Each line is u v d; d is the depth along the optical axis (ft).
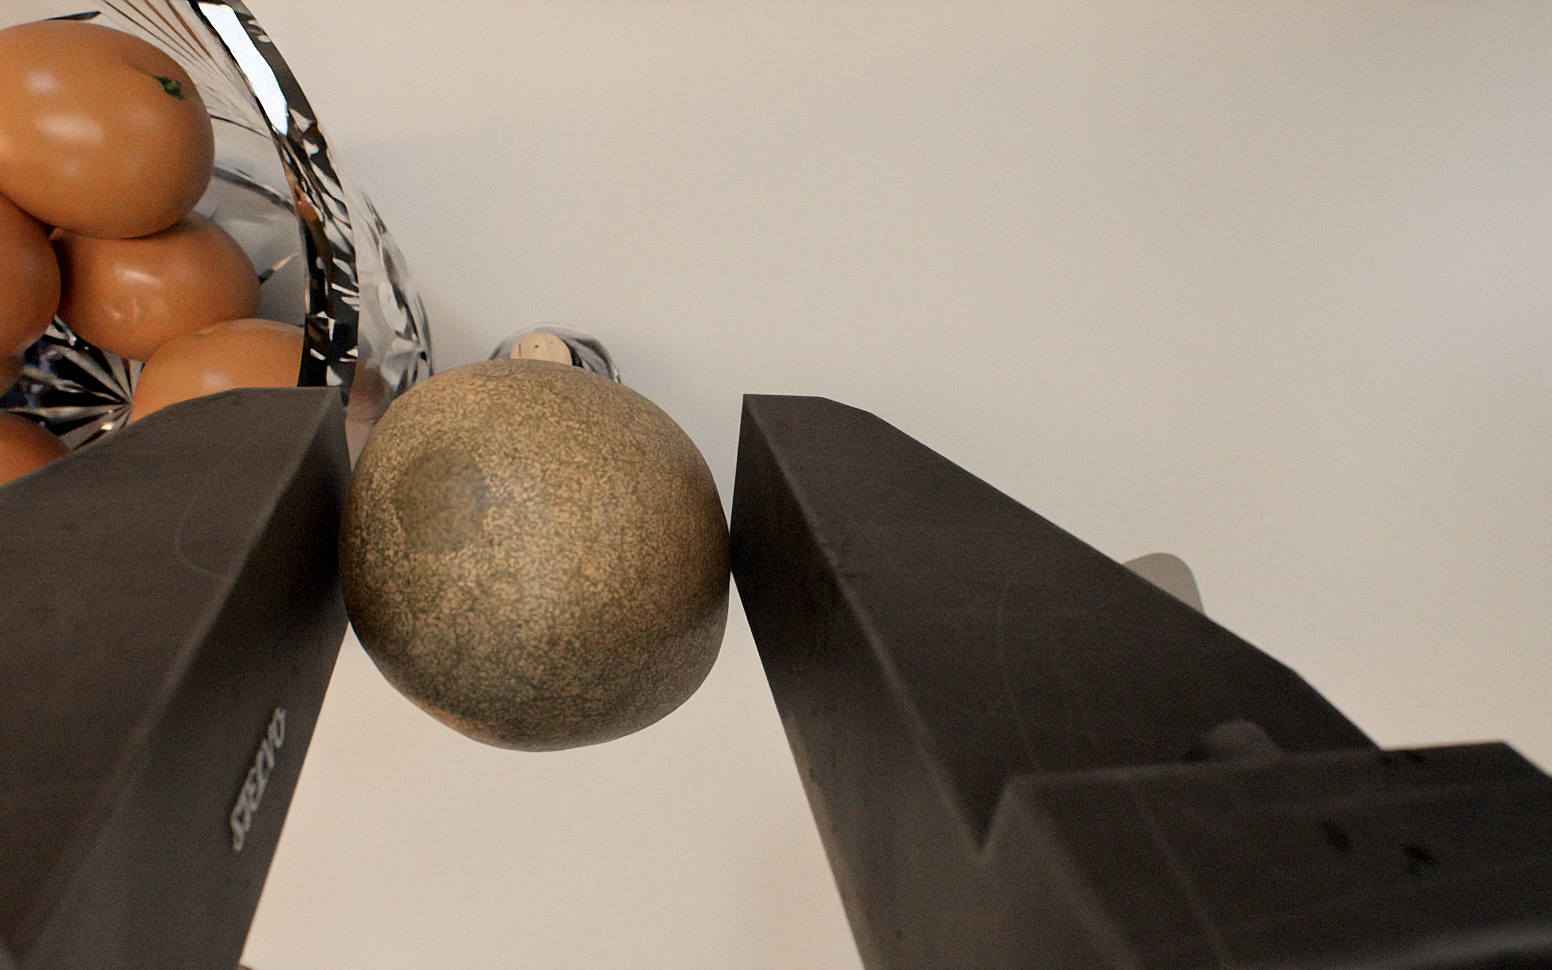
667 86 1.083
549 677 0.282
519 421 0.289
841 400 1.111
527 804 1.037
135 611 0.198
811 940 1.090
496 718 0.287
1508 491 1.276
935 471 0.313
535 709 0.287
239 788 0.213
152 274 0.767
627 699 0.308
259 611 0.229
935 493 0.297
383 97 1.027
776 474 0.307
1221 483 1.198
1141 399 1.181
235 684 0.211
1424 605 1.248
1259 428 1.210
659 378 1.074
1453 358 1.265
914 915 0.194
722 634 0.365
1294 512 1.216
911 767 0.194
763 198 1.100
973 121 1.150
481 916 1.025
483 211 1.044
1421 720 1.243
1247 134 1.217
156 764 0.169
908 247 1.131
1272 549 1.209
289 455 0.271
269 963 0.986
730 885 1.074
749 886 1.078
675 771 1.067
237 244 0.847
